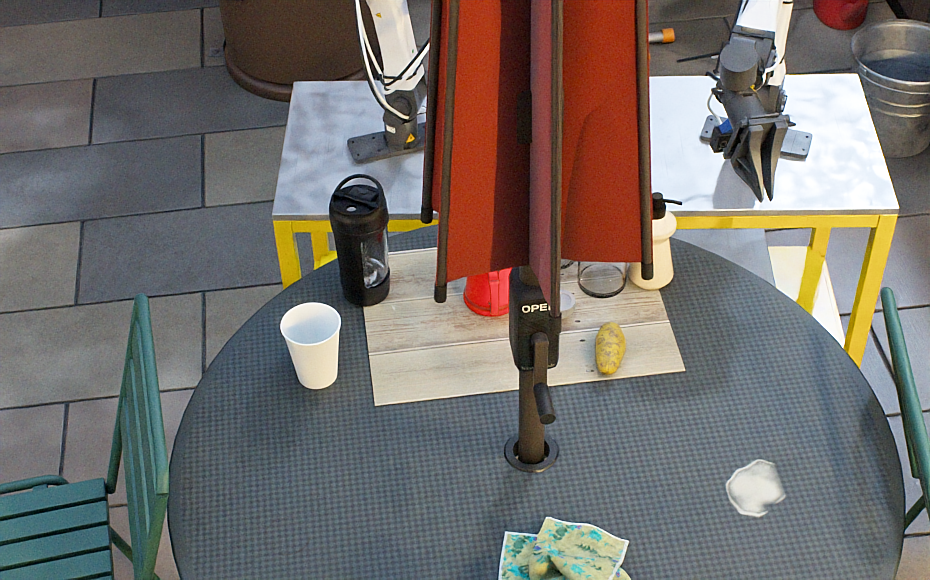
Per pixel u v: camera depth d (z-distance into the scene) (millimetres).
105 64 4095
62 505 2400
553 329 1708
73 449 3079
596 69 1592
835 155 2660
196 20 4241
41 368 3252
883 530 1984
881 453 2080
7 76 4069
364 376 2220
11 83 4044
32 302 3407
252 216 3604
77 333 3328
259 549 1994
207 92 3984
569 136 1673
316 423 2155
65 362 3263
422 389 2194
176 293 3417
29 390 3205
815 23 4129
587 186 1710
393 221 2599
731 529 1993
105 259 3507
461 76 1559
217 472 2094
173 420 3128
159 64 4087
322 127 2769
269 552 1990
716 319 2284
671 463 2080
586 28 1559
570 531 1984
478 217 1712
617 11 1533
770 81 2561
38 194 3692
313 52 3837
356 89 2854
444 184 1641
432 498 2048
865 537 1977
